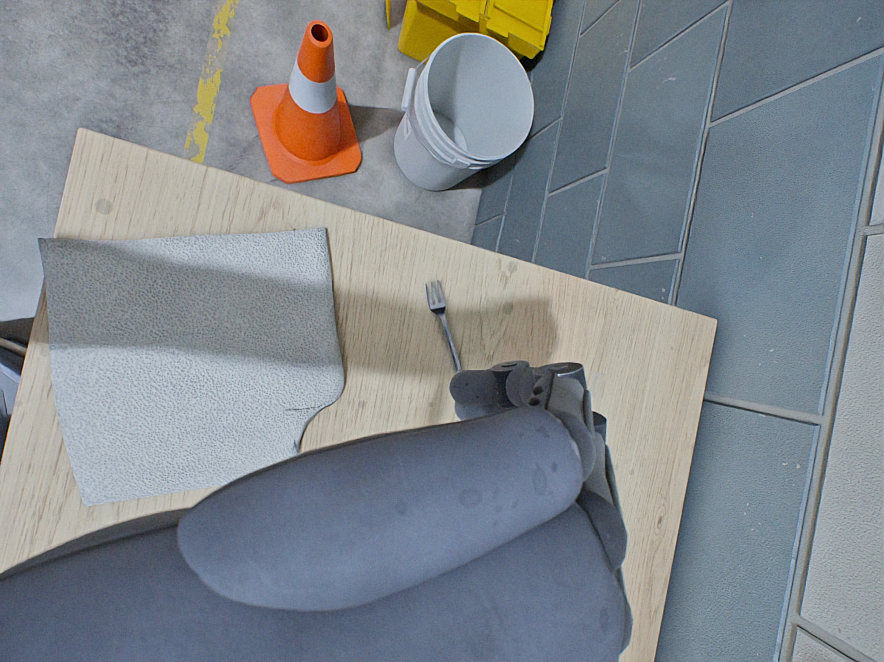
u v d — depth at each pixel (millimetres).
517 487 63
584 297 453
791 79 514
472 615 56
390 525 54
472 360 409
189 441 321
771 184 511
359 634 50
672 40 722
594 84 905
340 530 52
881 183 413
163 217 313
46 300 291
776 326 474
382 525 54
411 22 1122
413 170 1219
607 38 894
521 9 1063
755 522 455
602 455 108
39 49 973
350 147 1215
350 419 370
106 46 1017
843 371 411
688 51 677
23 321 986
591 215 825
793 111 504
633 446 488
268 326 338
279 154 1149
